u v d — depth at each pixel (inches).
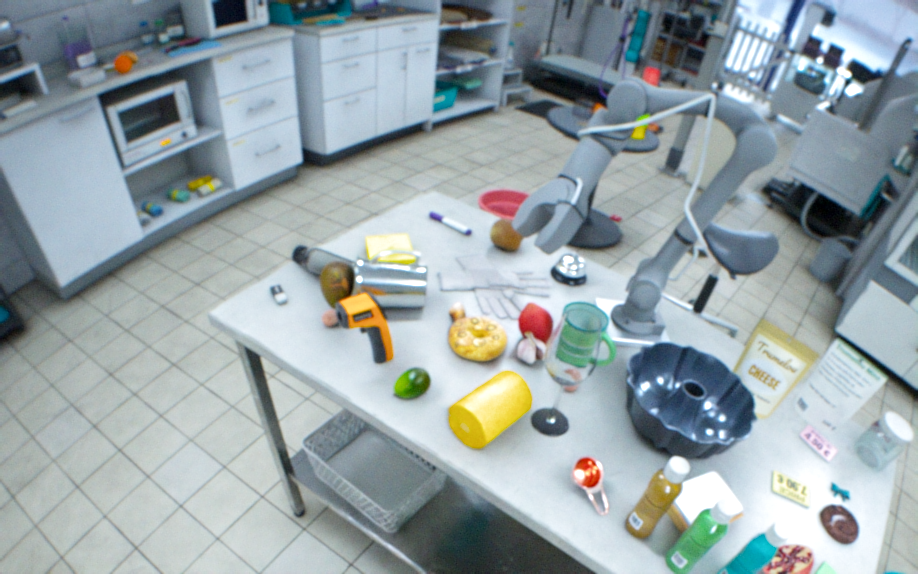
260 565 61.88
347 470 58.29
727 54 195.88
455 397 36.42
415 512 56.88
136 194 88.10
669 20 193.13
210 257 87.59
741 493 36.60
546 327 38.25
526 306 38.19
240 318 37.47
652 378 39.65
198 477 65.88
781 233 128.67
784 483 37.54
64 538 58.81
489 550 56.67
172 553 60.62
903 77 111.97
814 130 111.00
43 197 61.43
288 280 40.23
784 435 40.36
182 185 92.34
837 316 111.55
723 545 34.26
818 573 34.09
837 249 115.70
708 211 31.81
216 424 70.08
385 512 51.16
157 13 64.47
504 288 42.38
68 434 65.74
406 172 111.24
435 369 37.41
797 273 117.94
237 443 69.14
